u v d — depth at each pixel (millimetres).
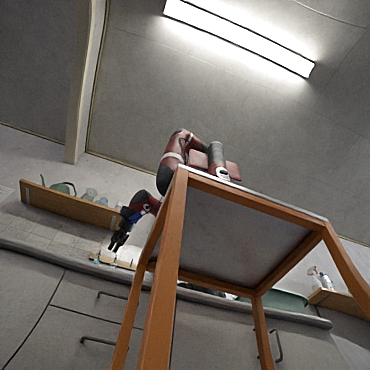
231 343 745
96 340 584
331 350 858
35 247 734
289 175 2355
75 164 2086
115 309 708
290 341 819
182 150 1044
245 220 573
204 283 696
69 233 1503
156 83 1919
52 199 1515
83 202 1513
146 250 622
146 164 2374
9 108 2096
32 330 597
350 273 430
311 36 1644
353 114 1951
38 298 645
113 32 1706
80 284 728
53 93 1999
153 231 579
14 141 2019
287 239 604
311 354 812
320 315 1694
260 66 1796
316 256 2288
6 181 1637
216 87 1911
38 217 1503
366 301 392
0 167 1720
